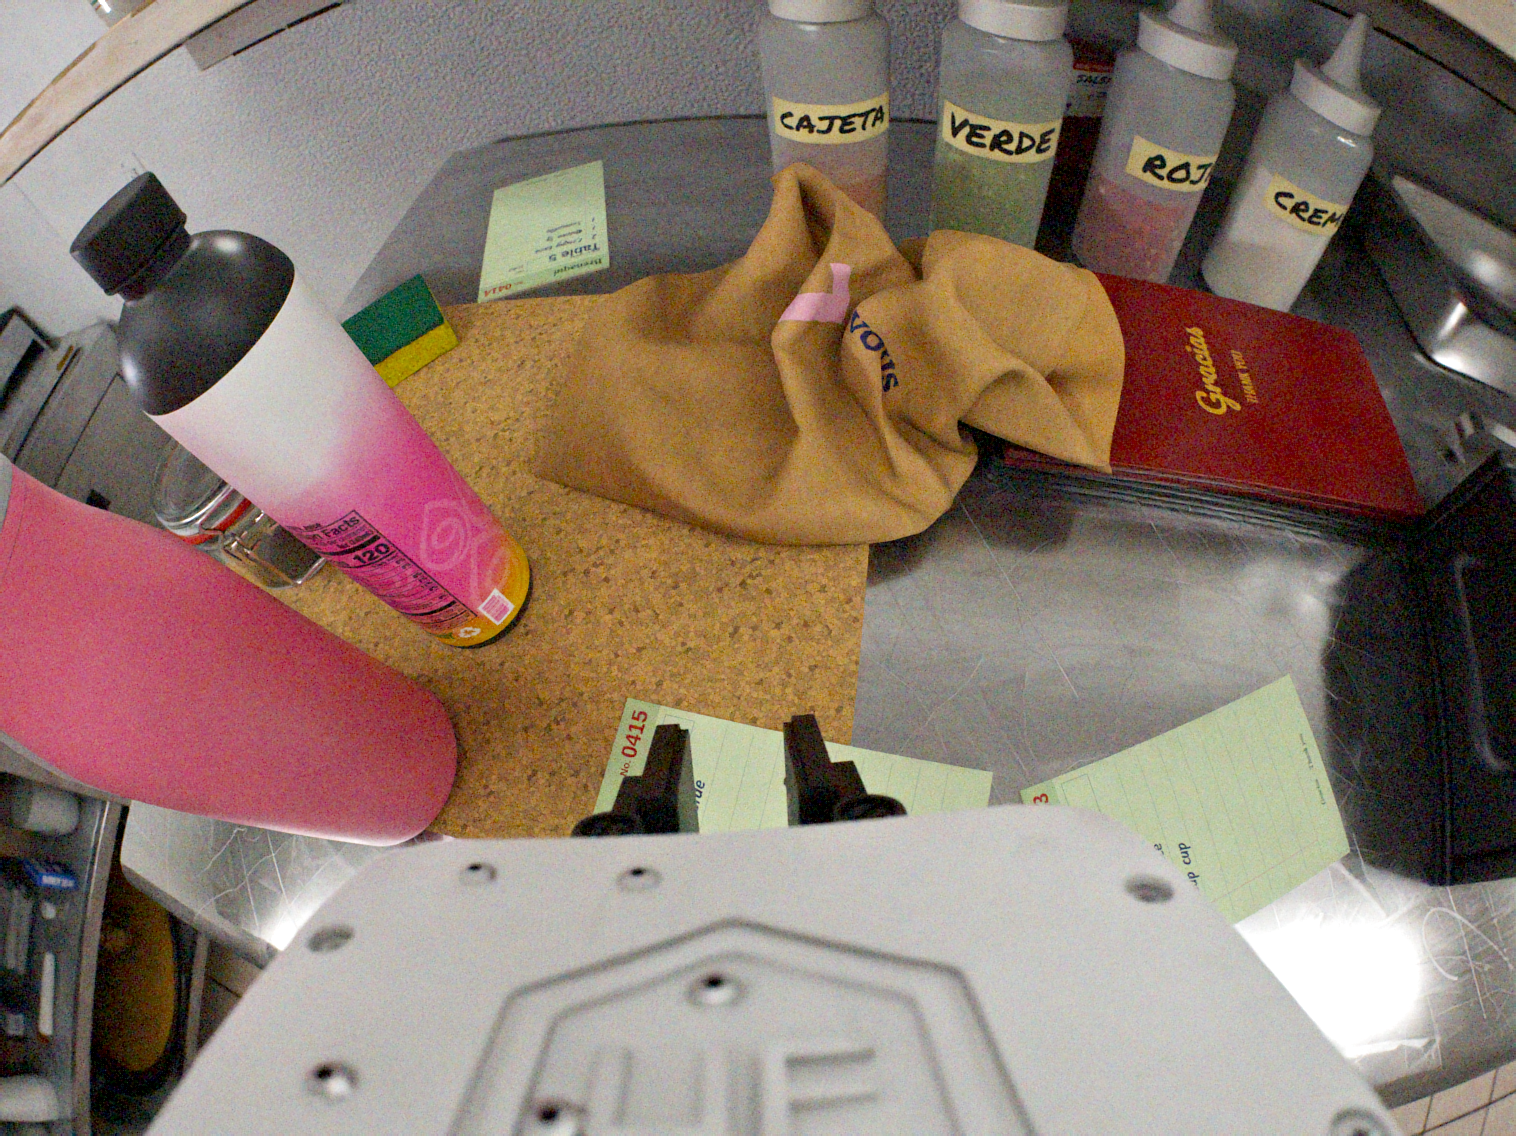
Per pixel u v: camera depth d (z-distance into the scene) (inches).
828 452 9.40
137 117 16.08
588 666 10.19
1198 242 12.72
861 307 9.33
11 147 7.83
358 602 11.26
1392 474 8.74
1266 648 8.84
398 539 7.46
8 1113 18.84
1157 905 2.03
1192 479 9.45
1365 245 12.20
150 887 9.60
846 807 4.34
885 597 10.15
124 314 4.09
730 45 15.18
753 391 11.12
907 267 9.95
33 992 27.96
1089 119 11.20
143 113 15.98
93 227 3.36
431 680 10.43
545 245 14.86
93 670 3.88
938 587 10.10
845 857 2.66
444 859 2.80
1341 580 9.01
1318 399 9.59
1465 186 9.93
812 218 11.23
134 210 3.42
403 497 7.19
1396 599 8.64
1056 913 2.09
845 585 10.18
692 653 10.06
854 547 10.42
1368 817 7.35
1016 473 10.58
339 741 6.88
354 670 7.54
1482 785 6.06
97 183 18.92
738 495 9.99
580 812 9.28
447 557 8.32
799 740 5.26
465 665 10.46
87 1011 28.28
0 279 24.14
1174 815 8.08
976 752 9.01
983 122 9.54
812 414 9.47
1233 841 7.74
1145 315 10.80
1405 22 6.31
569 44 15.50
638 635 10.29
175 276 4.08
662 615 10.37
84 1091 25.29
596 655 10.24
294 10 12.11
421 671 10.52
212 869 9.57
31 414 25.63
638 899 2.46
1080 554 9.98
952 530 10.45
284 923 9.06
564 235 14.92
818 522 9.36
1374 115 6.19
